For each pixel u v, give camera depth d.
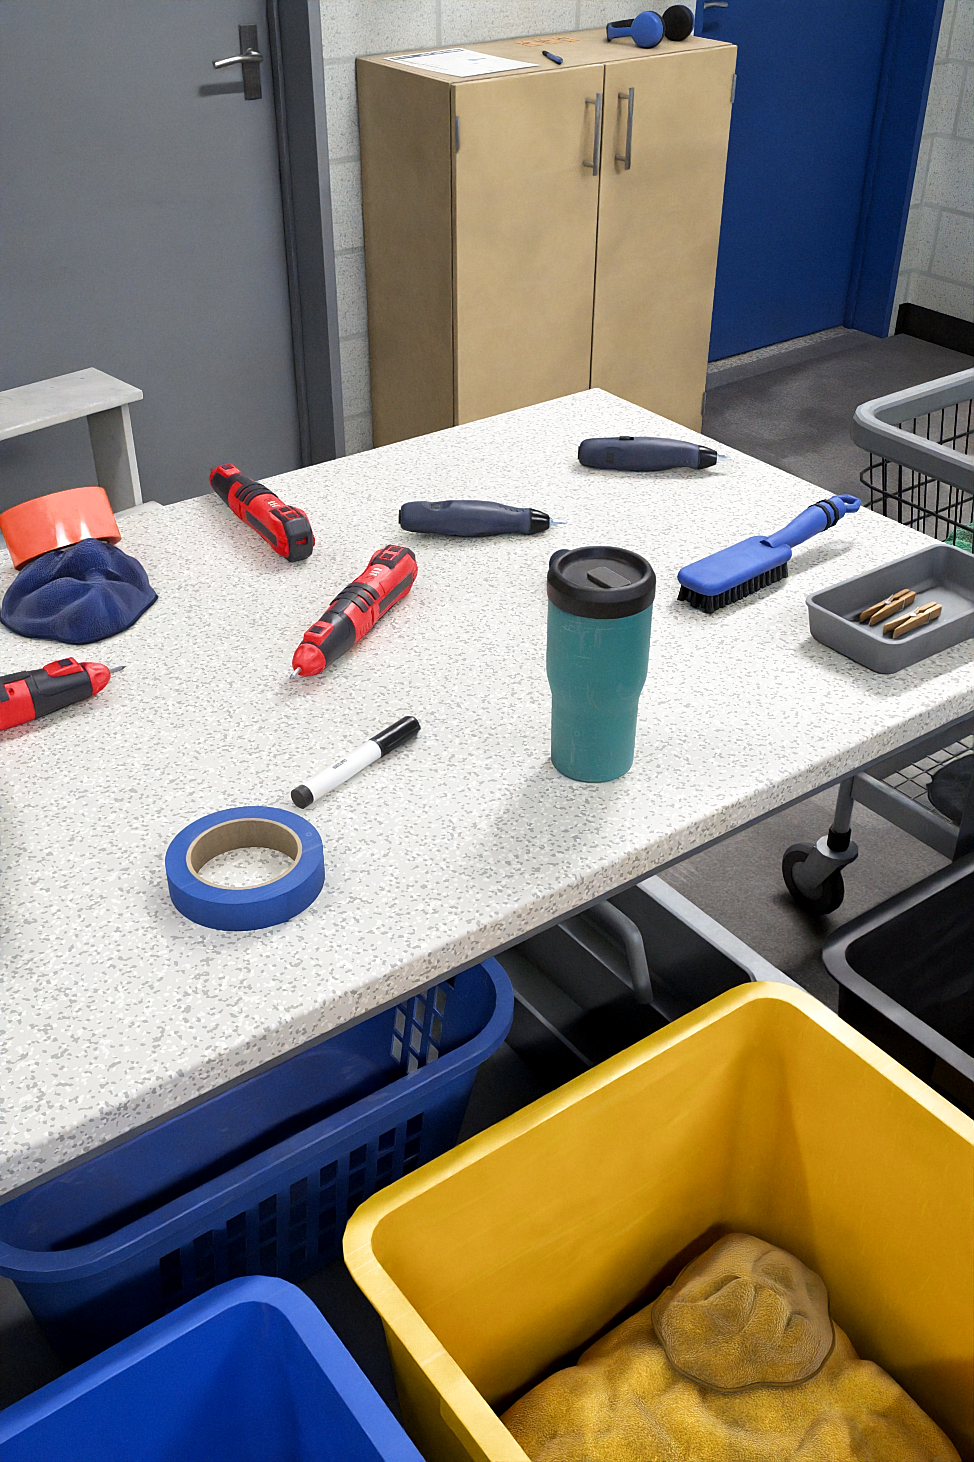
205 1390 0.939
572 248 3.333
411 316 3.374
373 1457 0.853
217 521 1.546
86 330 3.299
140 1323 1.379
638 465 1.642
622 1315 1.221
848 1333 1.201
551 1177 1.078
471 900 1.031
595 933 1.981
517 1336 1.137
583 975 1.830
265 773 1.161
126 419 3.001
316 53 3.162
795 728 1.216
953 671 1.292
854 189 4.585
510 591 1.416
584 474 1.649
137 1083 0.889
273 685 1.271
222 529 1.530
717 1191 1.235
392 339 3.475
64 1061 0.904
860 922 1.223
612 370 3.580
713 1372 1.081
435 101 3.032
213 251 3.395
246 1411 0.970
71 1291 1.299
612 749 1.133
